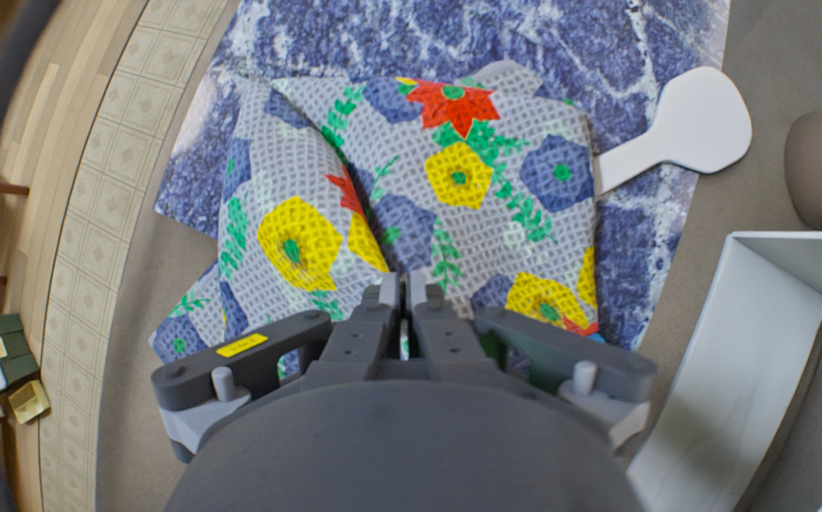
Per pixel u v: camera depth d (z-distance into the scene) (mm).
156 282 278
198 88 270
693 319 265
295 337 122
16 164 1111
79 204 1104
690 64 256
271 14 266
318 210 210
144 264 278
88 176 1099
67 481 1158
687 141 253
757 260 255
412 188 237
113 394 284
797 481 227
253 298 250
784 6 249
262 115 241
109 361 283
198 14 1066
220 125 270
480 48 262
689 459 263
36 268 1121
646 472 265
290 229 211
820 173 215
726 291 257
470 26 262
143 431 284
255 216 225
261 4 266
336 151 258
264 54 267
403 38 264
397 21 263
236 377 107
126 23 1075
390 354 141
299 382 99
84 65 1086
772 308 256
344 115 251
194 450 91
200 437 86
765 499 253
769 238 214
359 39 265
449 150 246
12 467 1176
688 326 266
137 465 286
